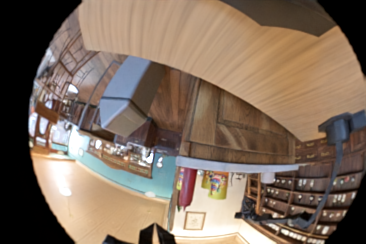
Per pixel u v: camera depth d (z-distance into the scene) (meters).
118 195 3.309
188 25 0.087
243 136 0.350
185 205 0.315
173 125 3.350
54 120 0.219
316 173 0.873
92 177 3.371
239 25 0.077
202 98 0.358
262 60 0.116
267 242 0.939
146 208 3.279
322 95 0.112
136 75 0.670
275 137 0.386
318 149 0.808
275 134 0.401
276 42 0.079
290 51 0.080
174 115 2.473
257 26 0.070
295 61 0.090
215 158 0.327
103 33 0.070
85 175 3.000
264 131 0.390
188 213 2.098
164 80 1.274
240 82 0.174
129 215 2.269
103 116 0.553
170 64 0.158
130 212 2.494
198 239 1.835
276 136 0.399
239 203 2.425
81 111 2.336
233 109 0.375
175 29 0.093
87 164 3.774
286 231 0.710
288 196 1.276
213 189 0.356
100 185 3.186
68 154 3.234
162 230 0.108
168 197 4.615
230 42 0.104
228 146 0.328
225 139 0.333
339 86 0.058
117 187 3.982
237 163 0.337
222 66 0.148
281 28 0.057
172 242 0.079
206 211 2.210
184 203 0.318
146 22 0.078
